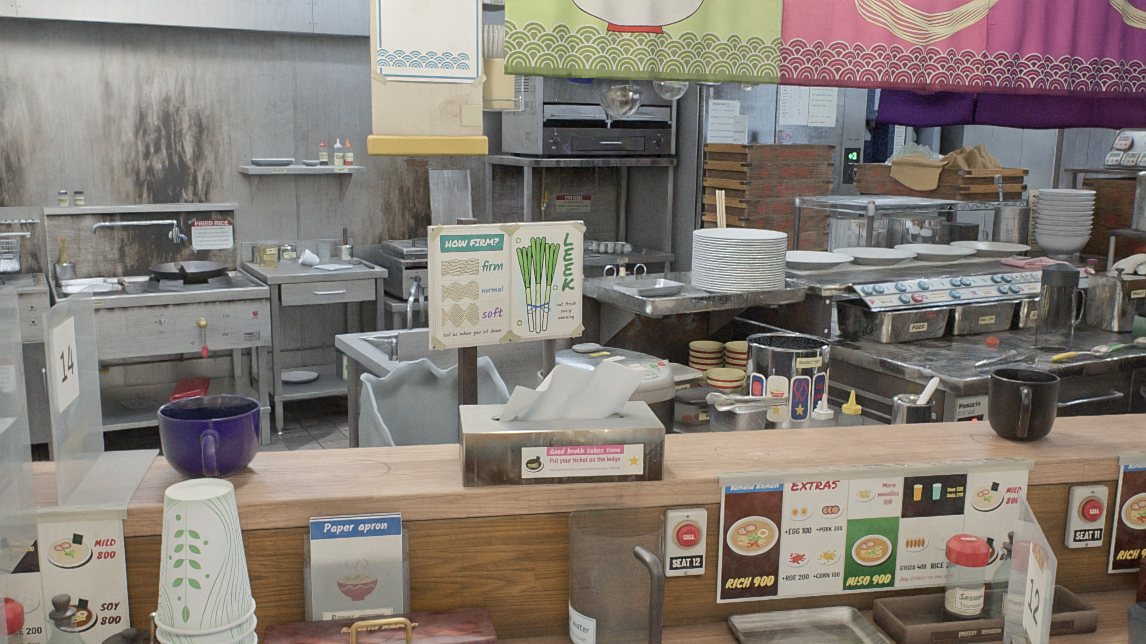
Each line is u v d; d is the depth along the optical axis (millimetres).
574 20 2356
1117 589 1470
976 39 2945
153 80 5176
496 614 1298
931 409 2689
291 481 1278
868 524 1367
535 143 5611
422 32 2221
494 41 2403
